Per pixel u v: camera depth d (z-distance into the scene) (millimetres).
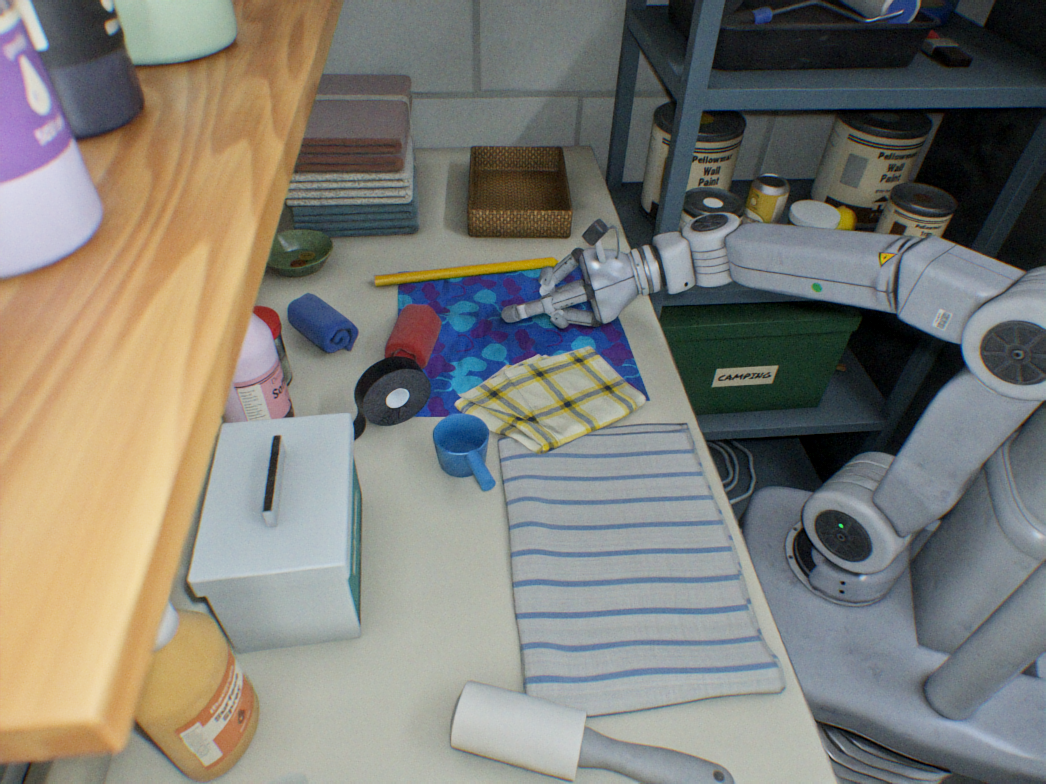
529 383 882
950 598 828
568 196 1155
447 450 805
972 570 790
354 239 1130
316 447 635
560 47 1282
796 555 927
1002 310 590
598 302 840
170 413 209
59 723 146
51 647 156
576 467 790
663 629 650
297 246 1095
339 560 551
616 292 835
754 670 607
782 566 917
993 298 609
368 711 594
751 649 631
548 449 785
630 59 1274
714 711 603
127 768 556
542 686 599
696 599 674
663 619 658
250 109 371
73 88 319
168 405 211
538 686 600
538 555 698
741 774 567
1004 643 680
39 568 170
